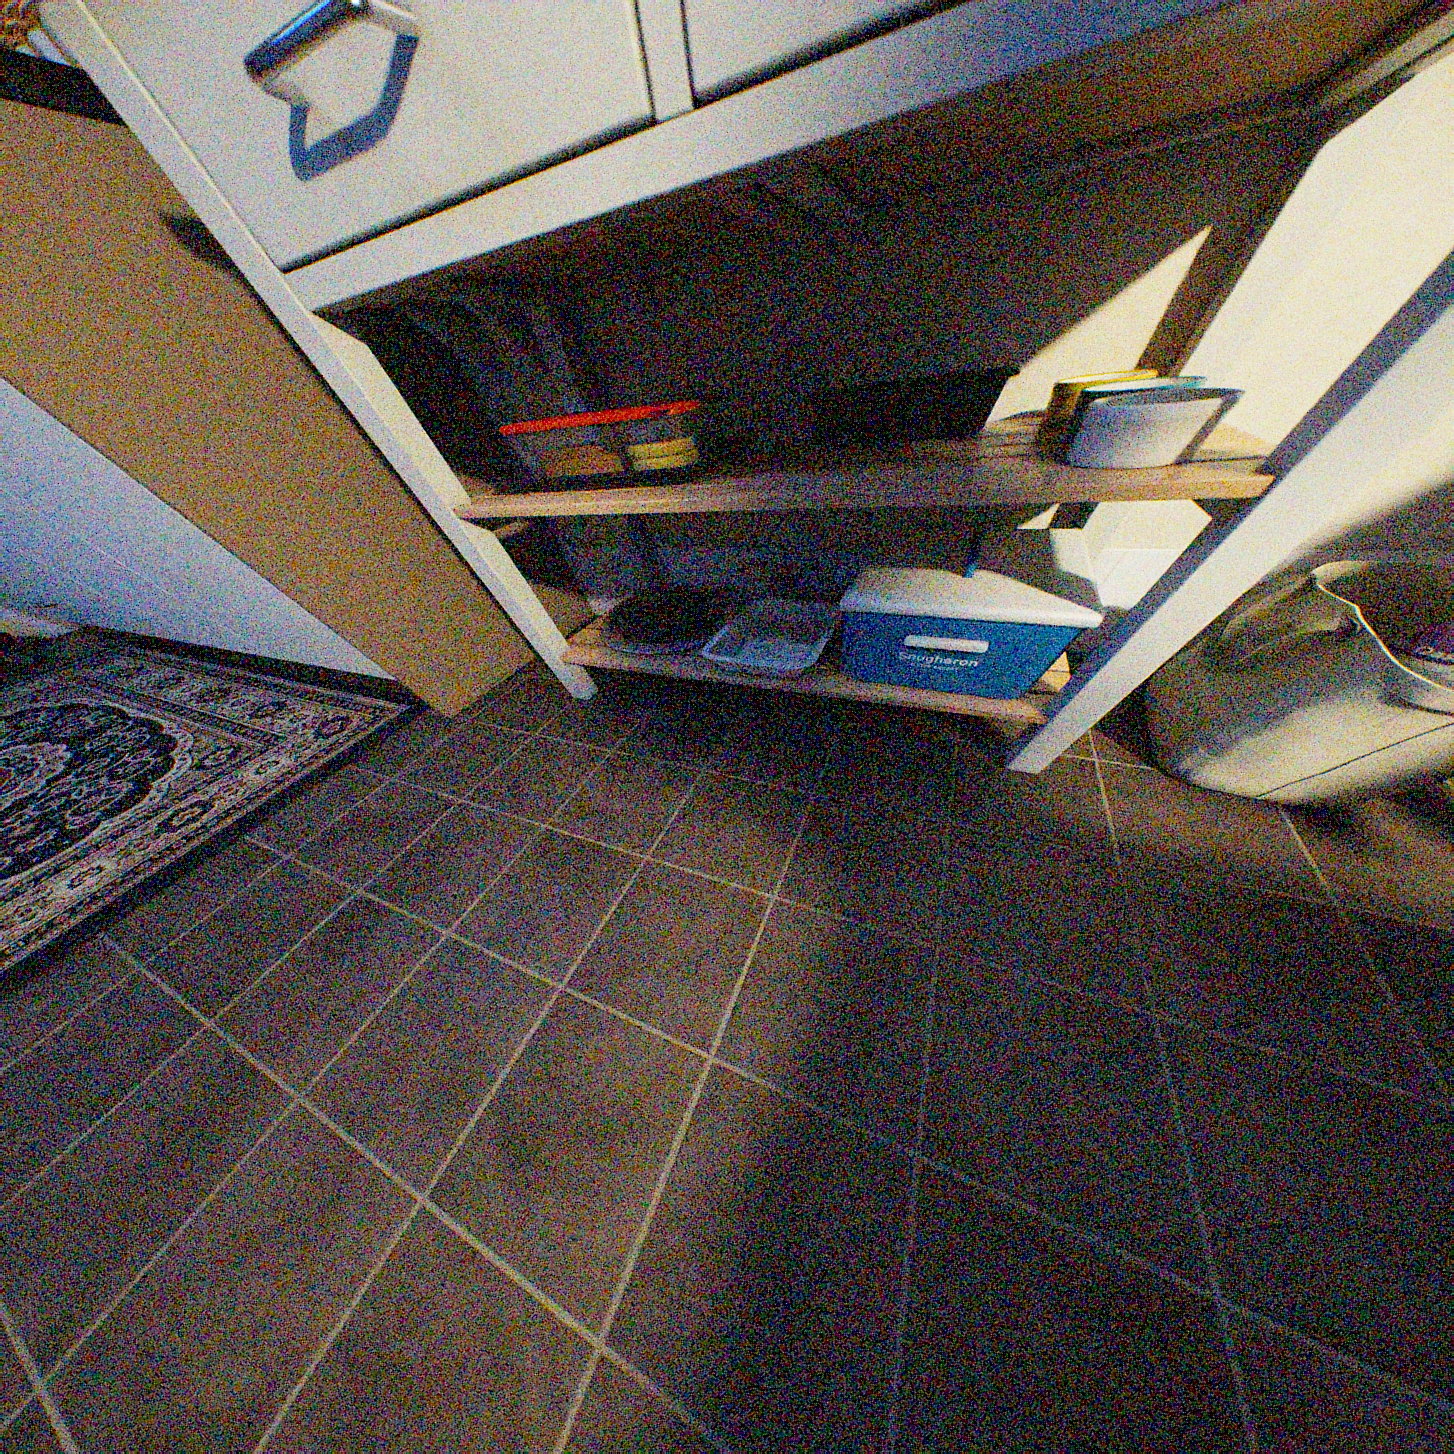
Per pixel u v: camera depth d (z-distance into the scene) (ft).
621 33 0.679
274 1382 0.959
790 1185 1.094
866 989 1.406
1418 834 1.574
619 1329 0.958
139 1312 1.062
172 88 0.911
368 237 1.047
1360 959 1.310
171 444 1.582
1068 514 2.057
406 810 2.304
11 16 1.301
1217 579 1.060
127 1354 1.014
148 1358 1.006
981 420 1.554
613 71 0.713
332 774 2.621
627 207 0.851
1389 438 0.777
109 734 3.302
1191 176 1.231
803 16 0.619
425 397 2.273
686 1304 0.973
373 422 1.488
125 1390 0.975
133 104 0.951
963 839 1.778
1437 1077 1.104
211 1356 0.997
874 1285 0.962
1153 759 1.973
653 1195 1.109
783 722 2.487
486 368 2.290
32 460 1.683
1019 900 1.564
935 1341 0.900
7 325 1.262
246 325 1.664
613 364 2.140
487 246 0.972
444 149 0.856
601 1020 1.429
